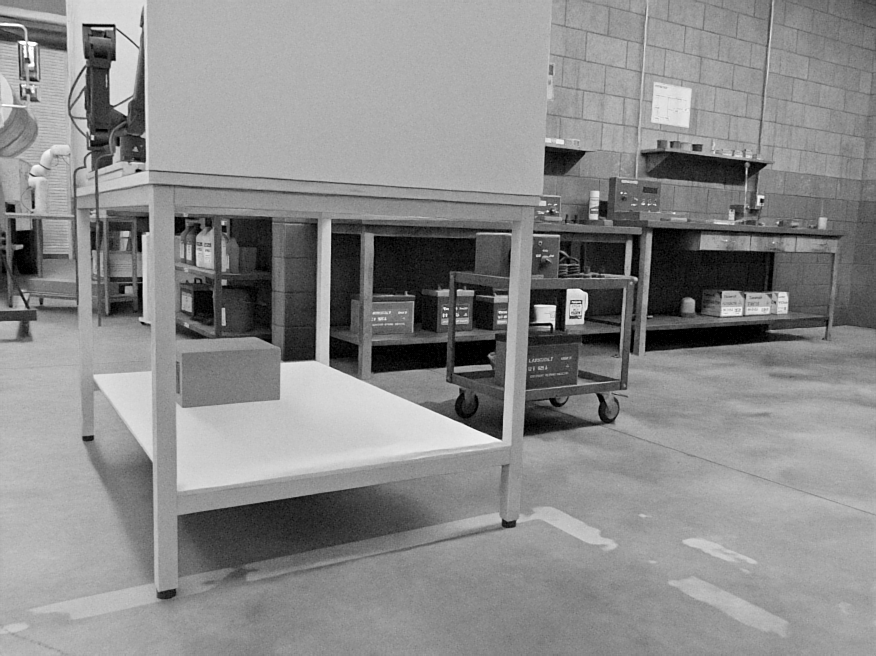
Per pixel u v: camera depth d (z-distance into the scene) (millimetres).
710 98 6157
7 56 13871
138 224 6921
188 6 1486
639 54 5692
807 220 7052
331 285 4606
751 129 6469
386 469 1861
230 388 2395
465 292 4547
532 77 1916
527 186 1950
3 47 13811
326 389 2664
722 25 6124
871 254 7372
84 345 2714
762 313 6165
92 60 2295
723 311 5902
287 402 2449
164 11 1465
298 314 4516
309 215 3079
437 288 4540
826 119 7009
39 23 14114
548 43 1927
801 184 6930
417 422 2252
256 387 2437
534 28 1900
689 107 6033
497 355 3212
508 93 1885
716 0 6053
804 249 5989
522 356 2030
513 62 1881
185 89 1502
